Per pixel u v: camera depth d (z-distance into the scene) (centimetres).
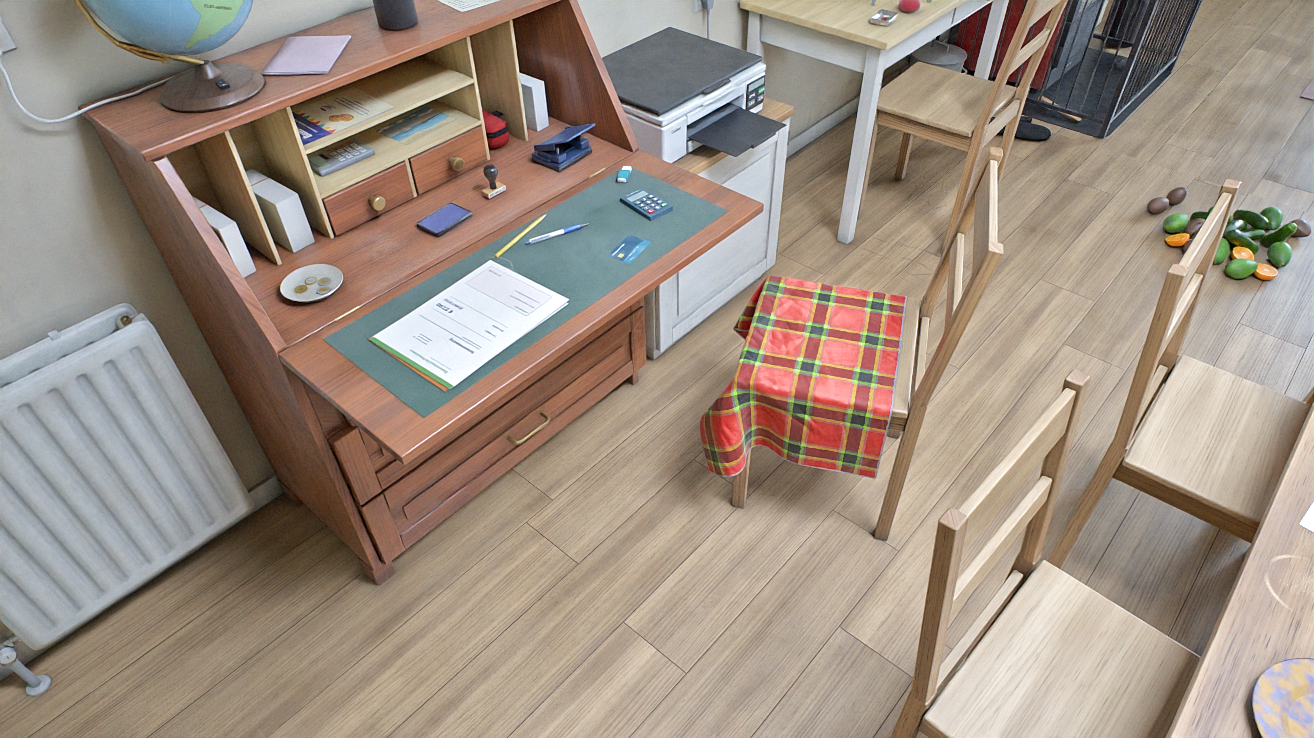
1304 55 407.8
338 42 161.1
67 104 144.3
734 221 174.1
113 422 163.1
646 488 219.1
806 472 222.2
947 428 232.9
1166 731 125.6
